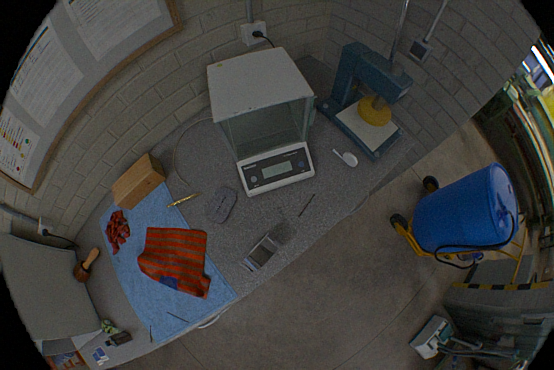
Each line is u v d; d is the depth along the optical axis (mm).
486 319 628
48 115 151
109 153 461
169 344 1053
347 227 1427
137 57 313
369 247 1377
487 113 1857
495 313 525
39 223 224
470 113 417
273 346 1124
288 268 1330
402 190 1526
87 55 168
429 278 1272
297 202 561
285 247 521
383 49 561
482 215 622
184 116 632
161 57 374
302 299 1256
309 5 505
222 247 516
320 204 560
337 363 1061
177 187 570
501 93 1165
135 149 555
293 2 462
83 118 288
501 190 571
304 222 543
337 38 693
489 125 1948
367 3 430
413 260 1333
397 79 385
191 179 579
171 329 418
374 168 599
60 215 352
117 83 321
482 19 133
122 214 528
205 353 1064
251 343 1127
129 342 368
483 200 622
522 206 1470
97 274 445
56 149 239
